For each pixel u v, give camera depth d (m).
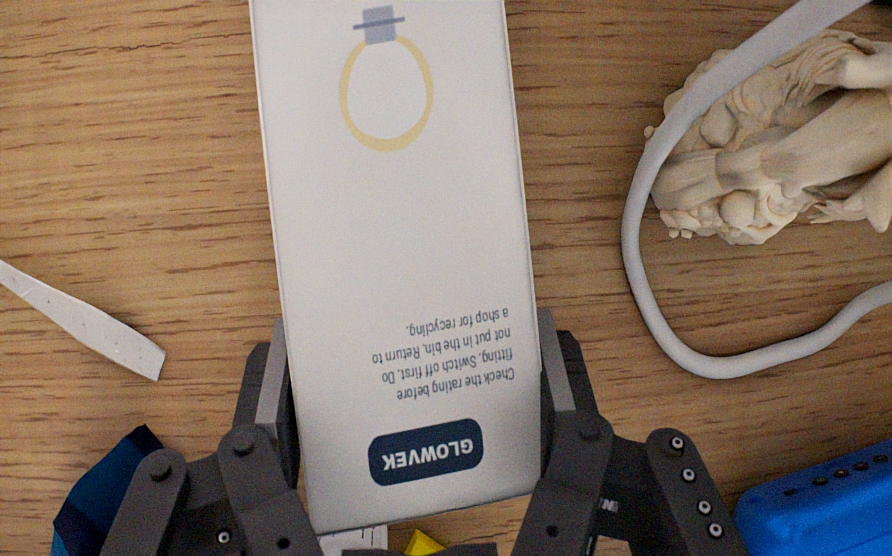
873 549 0.207
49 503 0.220
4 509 0.219
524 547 0.124
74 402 0.219
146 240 0.218
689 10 0.229
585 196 0.230
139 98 0.215
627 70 0.229
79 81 0.213
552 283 0.231
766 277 0.238
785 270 0.238
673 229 0.215
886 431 0.247
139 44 0.214
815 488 0.218
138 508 0.136
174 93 0.216
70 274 0.216
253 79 0.218
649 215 0.232
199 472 0.151
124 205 0.217
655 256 0.234
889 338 0.245
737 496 0.242
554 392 0.164
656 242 0.233
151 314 0.220
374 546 0.196
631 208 0.211
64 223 0.215
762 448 0.242
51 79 0.212
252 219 0.221
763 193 0.183
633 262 0.225
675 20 0.229
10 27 0.209
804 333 0.241
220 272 0.221
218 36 0.216
